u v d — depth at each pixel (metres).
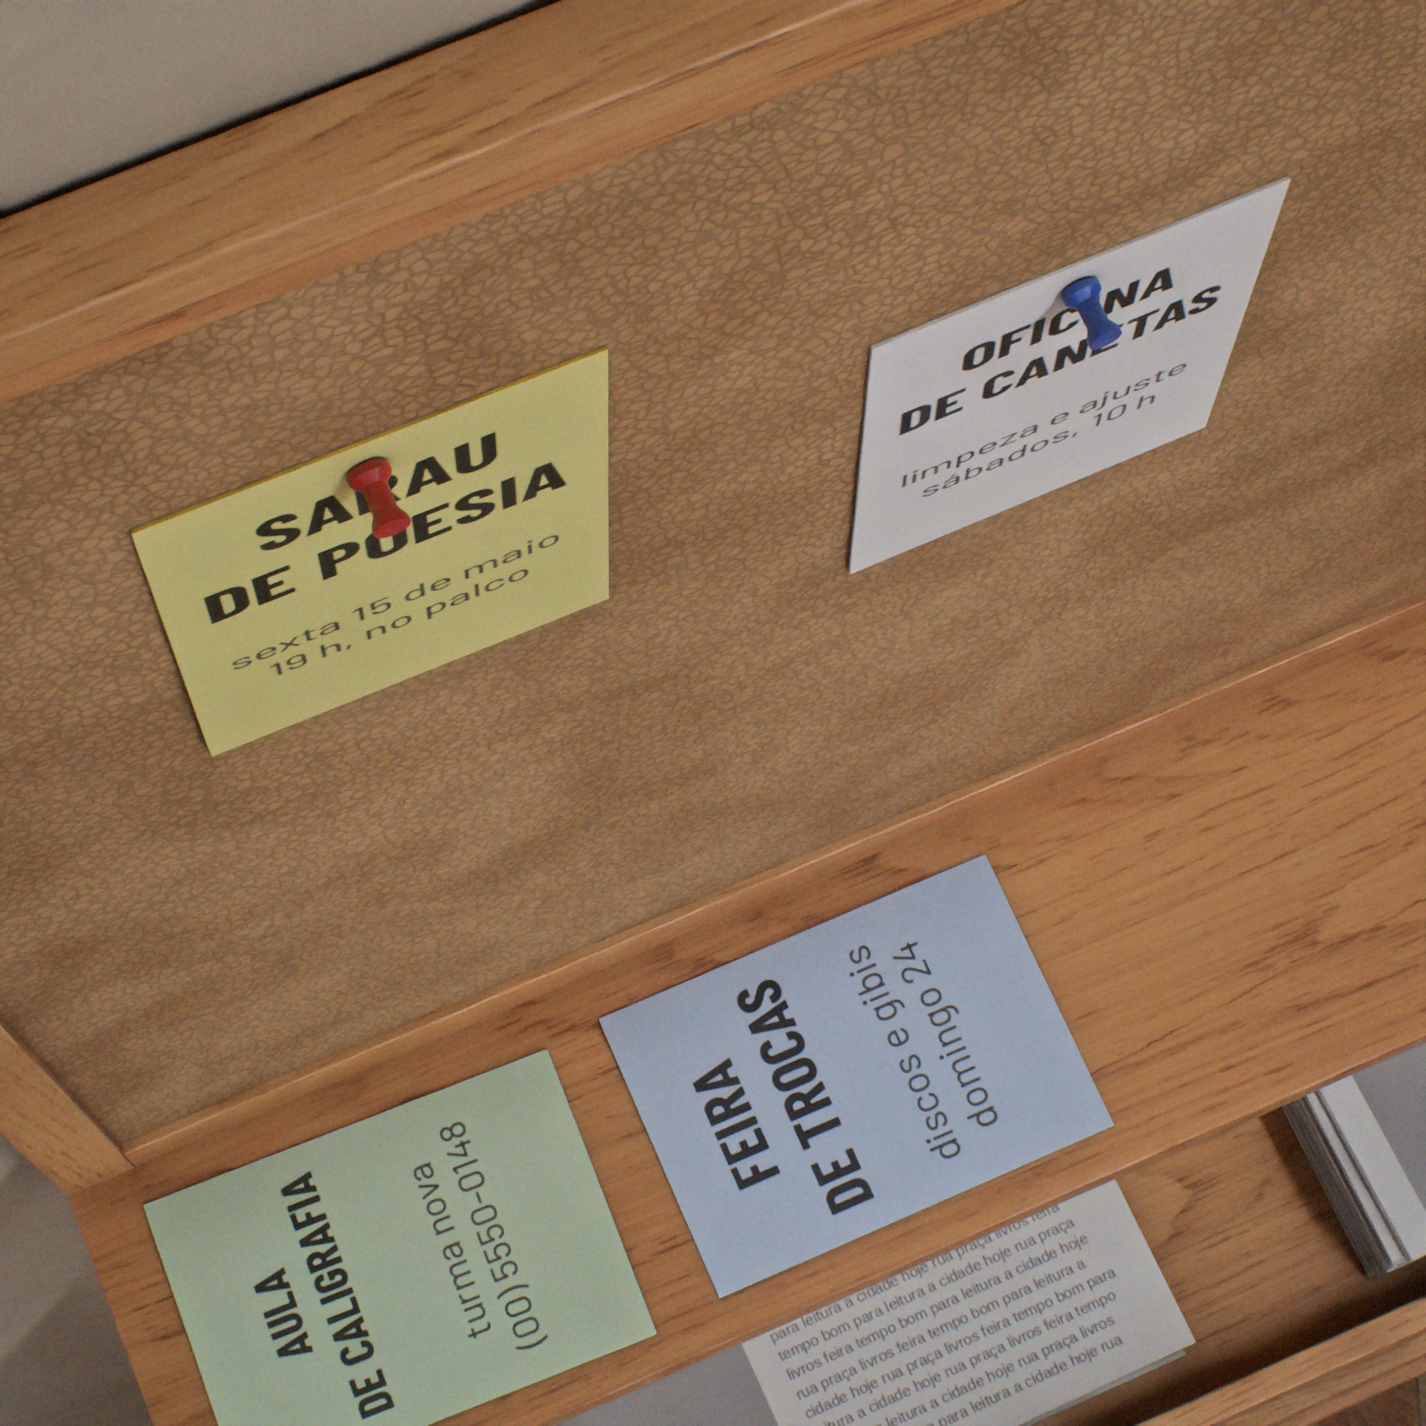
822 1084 1.184
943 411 0.828
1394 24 0.729
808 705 1.018
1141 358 0.853
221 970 1.016
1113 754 1.220
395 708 0.865
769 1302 1.162
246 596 0.751
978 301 0.776
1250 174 0.774
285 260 0.607
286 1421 1.151
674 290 0.700
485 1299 1.163
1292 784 1.216
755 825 1.121
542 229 0.648
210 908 0.955
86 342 0.604
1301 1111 1.409
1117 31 0.674
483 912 1.079
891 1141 1.177
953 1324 1.398
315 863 0.958
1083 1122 1.178
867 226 0.711
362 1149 1.179
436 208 0.613
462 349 0.683
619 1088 1.186
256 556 0.733
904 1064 1.186
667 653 0.916
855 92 0.650
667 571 0.856
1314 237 0.830
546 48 0.606
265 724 0.830
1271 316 0.870
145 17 0.562
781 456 0.815
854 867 1.209
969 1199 1.172
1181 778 1.217
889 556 0.913
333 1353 1.158
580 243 0.661
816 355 0.765
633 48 0.606
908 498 0.876
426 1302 1.163
